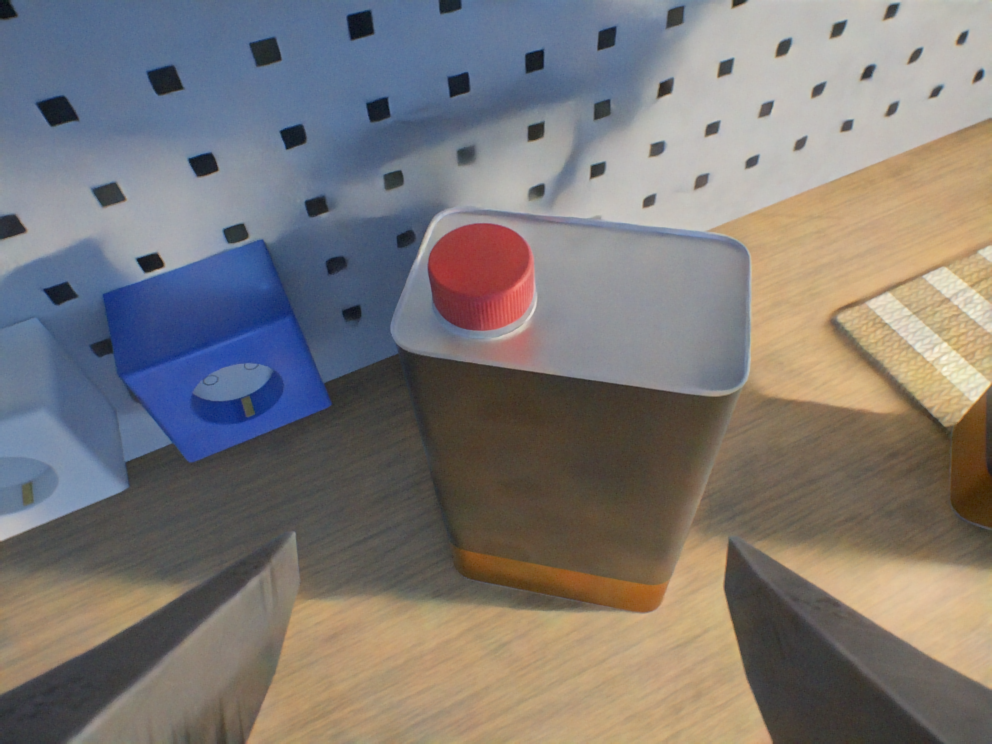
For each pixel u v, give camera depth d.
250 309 0.306
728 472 0.398
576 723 0.326
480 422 0.242
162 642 0.087
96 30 0.244
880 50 0.432
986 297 0.458
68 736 0.070
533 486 0.271
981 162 0.544
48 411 0.285
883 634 0.089
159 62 0.260
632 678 0.337
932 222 0.508
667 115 0.392
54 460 0.302
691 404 0.209
